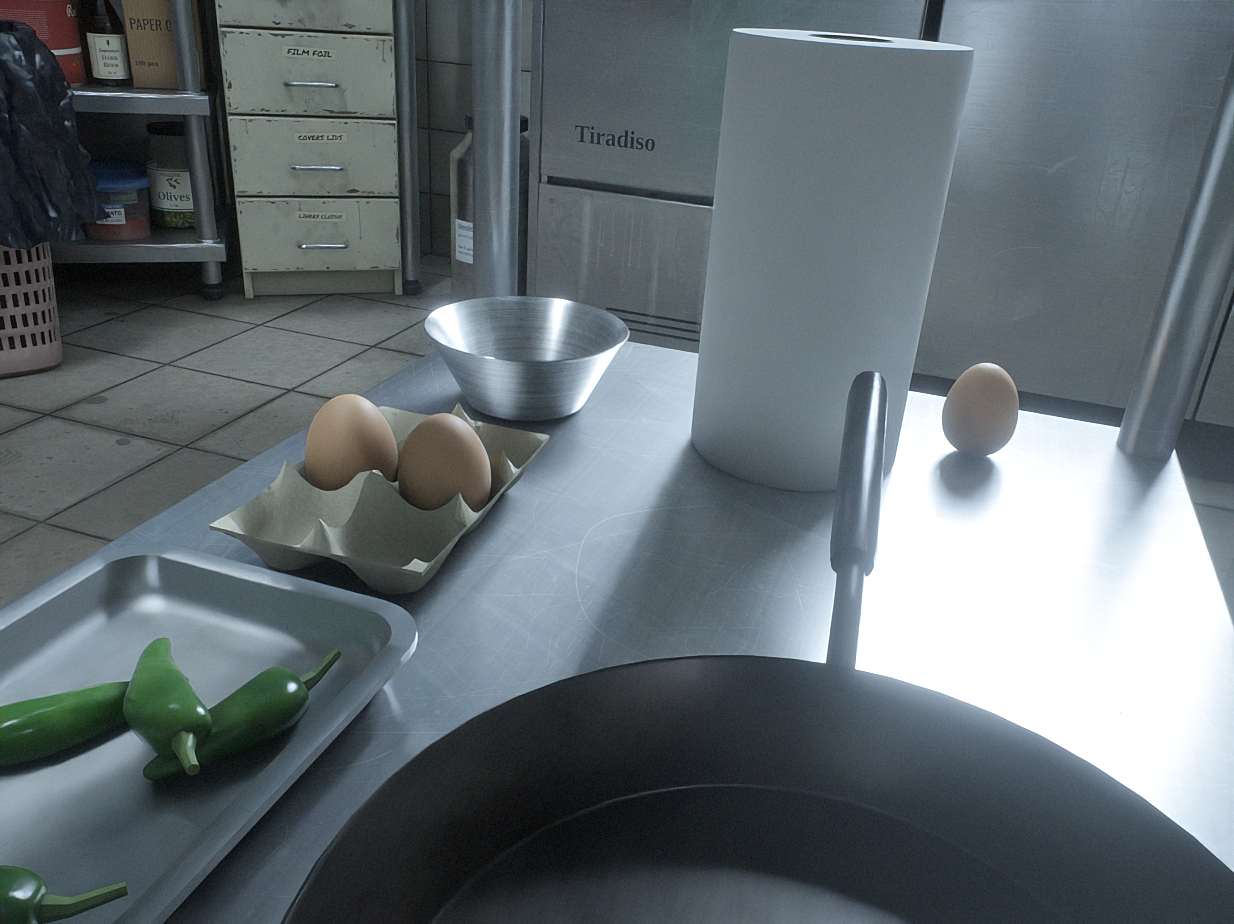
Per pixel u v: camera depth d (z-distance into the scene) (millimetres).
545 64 1650
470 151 1814
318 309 2092
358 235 2120
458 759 289
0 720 319
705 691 330
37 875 265
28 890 259
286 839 308
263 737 332
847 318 501
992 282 1547
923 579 470
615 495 525
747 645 414
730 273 519
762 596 448
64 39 1863
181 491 1362
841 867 307
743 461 546
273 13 1901
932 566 481
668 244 1704
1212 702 401
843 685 328
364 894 257
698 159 1630
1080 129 1429
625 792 327
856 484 400
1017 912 297
